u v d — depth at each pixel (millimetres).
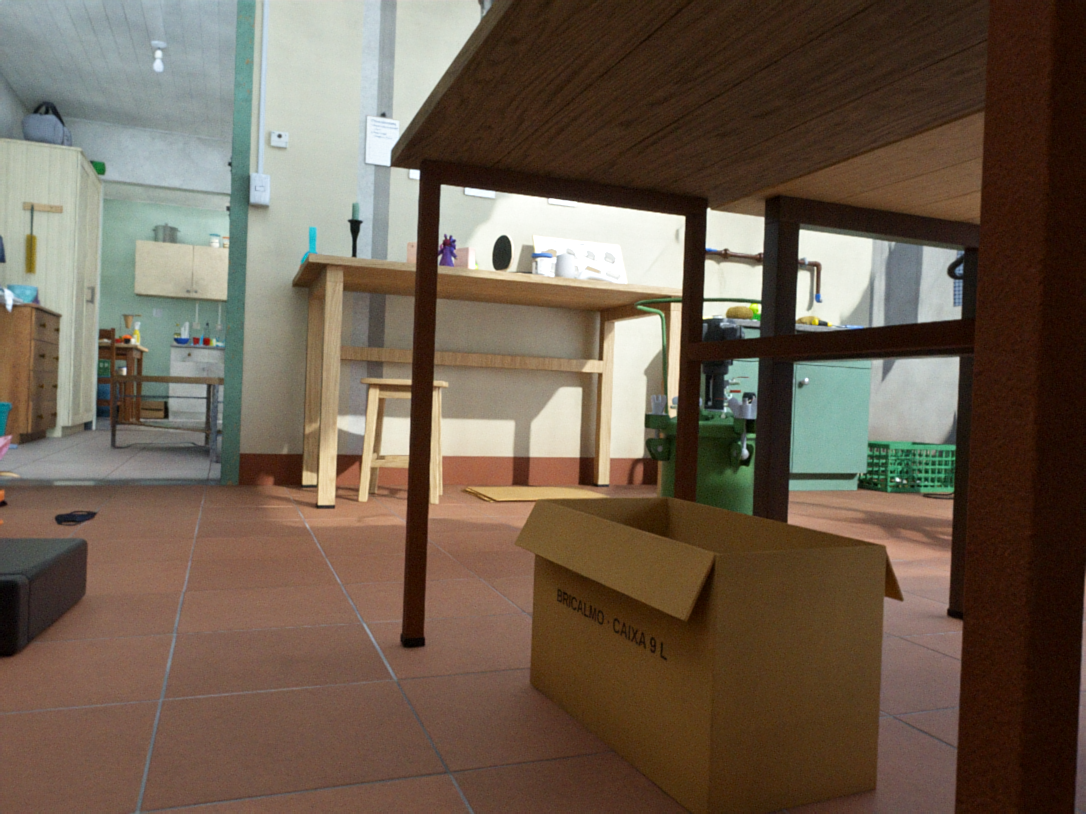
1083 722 1105
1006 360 317
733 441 1902
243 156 3358
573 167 1326
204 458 4556
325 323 2799
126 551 1977
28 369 4974
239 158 3353
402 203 3604
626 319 3705
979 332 329
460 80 978
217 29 4903
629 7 780
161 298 9718
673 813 817
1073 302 309
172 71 5599
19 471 3574
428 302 1317
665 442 1966
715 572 794
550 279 3044
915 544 2539
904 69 897
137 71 5614
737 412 1872
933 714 1112
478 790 849
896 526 2921
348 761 903
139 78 5741
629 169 1325
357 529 2419
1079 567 313
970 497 330
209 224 9886
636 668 917
